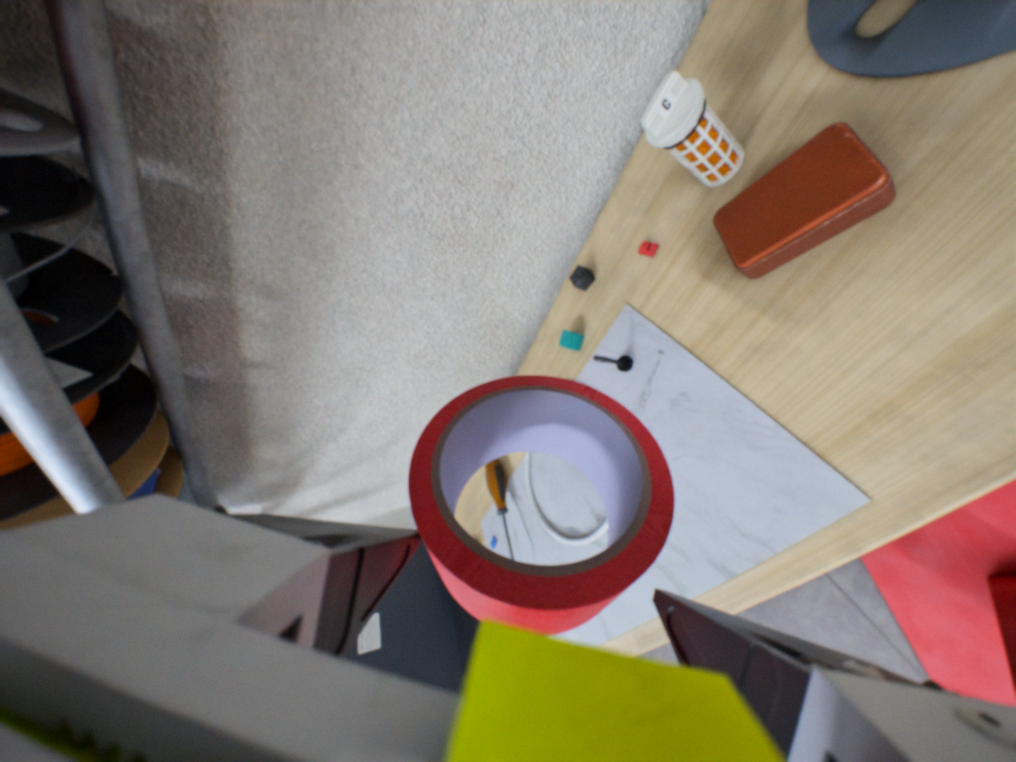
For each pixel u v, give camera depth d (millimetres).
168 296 276
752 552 195
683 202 261
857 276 164
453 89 253
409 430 523
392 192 289
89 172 163
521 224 356
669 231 272
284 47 204
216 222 254
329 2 197
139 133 204
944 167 137
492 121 279
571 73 274
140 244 193
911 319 145
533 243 377
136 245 192
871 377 156
